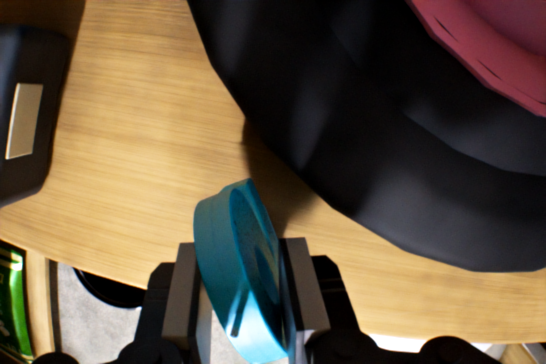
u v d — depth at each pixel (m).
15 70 0.116
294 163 0.114
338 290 0.092
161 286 0.093
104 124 0.159
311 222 0.161
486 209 0.112
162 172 0.161
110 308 1.164
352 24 0.107
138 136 0.159
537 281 0.162
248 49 0.108
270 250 0.135
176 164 0.160
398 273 0.163
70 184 0.164
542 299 0.163
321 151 0.112
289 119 0.110
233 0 0.105
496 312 0.165
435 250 0.116
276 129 0.112
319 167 0.113
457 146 0.114
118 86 0.156
